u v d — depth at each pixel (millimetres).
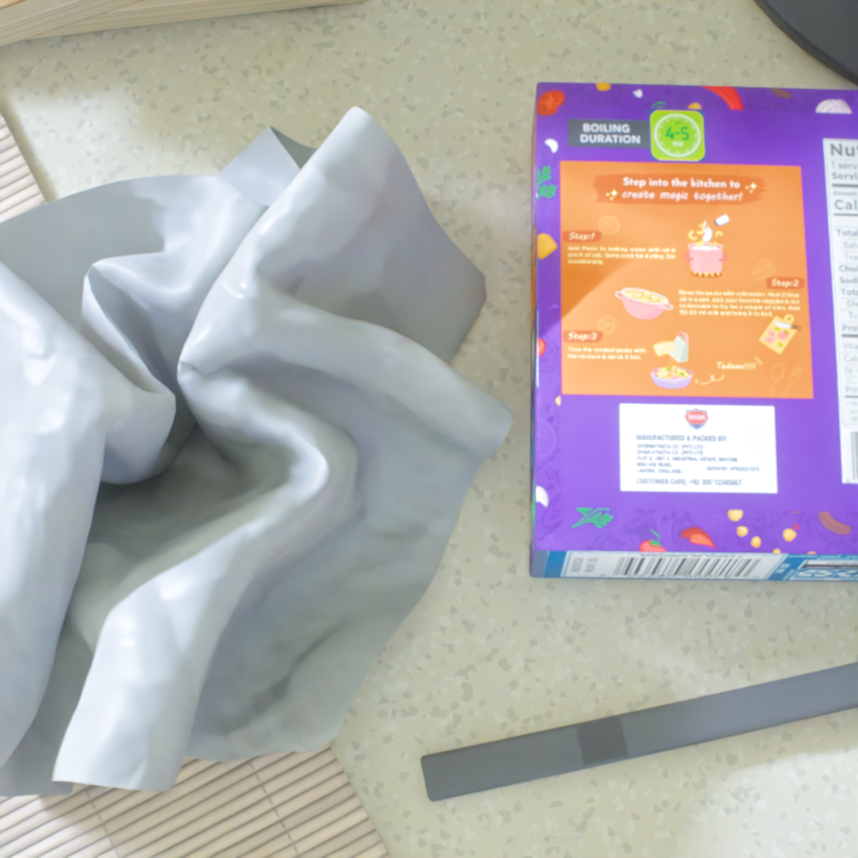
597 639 475
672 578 476
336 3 518
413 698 472
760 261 461
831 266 461
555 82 475
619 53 518
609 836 462
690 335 457
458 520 484
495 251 503
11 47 522
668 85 475
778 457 448
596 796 464
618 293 460
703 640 474
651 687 471
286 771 464
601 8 522
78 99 517
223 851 459
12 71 520
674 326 457
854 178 467
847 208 465
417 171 509
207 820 461
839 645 473
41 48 522
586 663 473
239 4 512
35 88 518
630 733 461
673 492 446
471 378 494
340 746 469
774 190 466
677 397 452
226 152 512
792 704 460
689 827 462
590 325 458
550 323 458
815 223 464
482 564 480
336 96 516
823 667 472
